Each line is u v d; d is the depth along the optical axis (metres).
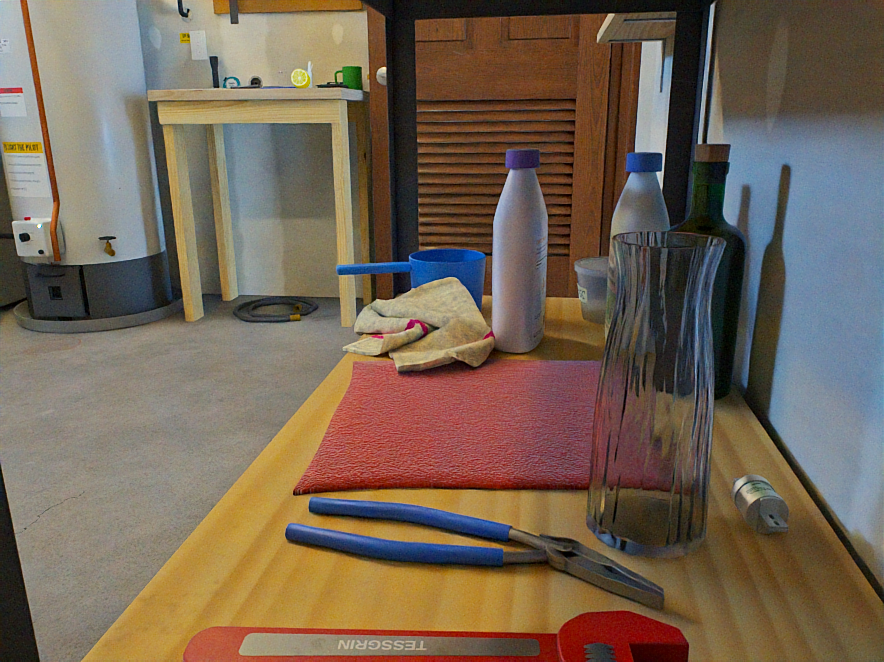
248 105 2.643
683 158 1.059
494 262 0.856
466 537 0.494
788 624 0.408
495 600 0.430
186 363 2.445
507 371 0.803
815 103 0.602
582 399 0.722
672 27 1.239
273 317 2.922
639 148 1.778
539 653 0.363
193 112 2.681
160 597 0.436
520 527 0.506
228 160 3.218
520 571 0.457
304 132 3.132
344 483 0.561
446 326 0.849
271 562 0.469
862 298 0.500
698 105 1.011
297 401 2.108
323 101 2.599
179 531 1.450
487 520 0.495
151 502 1.561
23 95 2.602
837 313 0.541
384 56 2.764
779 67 0.701
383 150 2.866
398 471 0.579
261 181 3.223
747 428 0.662
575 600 0.429
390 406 0.709
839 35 0.557
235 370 2.373
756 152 0.768
